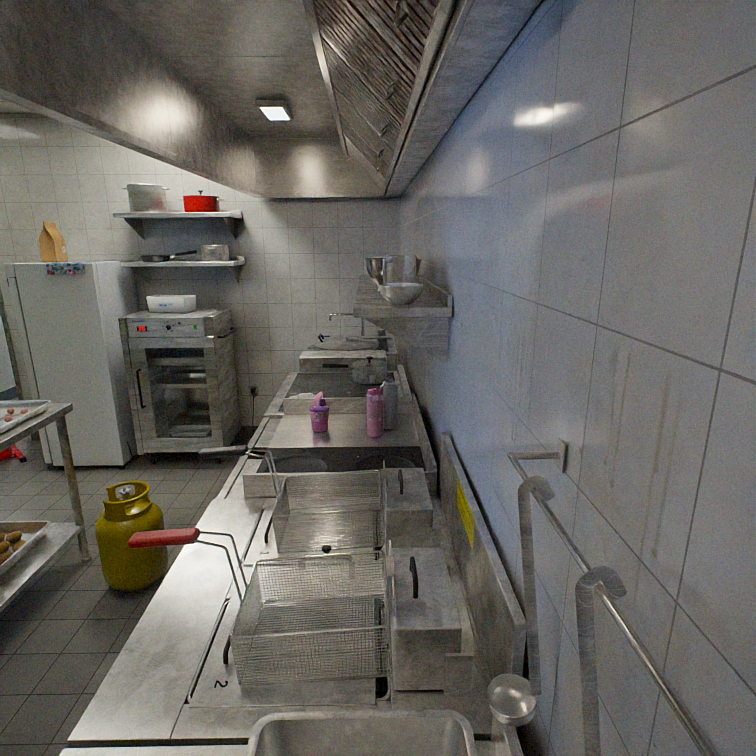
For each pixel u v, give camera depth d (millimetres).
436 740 753
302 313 4140
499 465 972
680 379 405
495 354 995
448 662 873
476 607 1046
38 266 3409
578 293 600
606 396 532
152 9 1652
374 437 2076
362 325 3983
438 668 888
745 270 334
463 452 1343
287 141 3716
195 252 3834
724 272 354
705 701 378
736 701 346
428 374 2115
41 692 1938
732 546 349
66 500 3382
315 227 3956
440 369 1760
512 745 715
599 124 542
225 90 2538
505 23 779
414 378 2765
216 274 4045
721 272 357
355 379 2872
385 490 1269
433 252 1918
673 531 416
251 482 1581
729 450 351
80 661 2080
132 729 837
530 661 619
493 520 1024
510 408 893
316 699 885
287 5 1630
